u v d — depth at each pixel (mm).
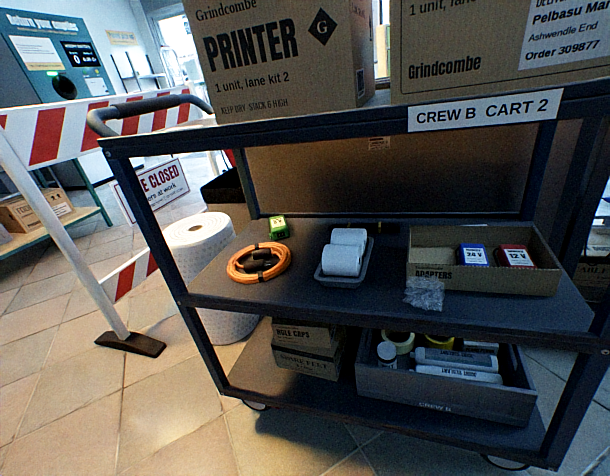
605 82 318
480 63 416
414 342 940
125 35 5321
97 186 4110
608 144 775
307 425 957
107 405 1128
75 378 1263
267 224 1028
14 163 966
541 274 553
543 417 884
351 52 452
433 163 907
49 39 3543
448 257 715
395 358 807
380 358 807
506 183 877
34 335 1549
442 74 434
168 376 1200
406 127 392
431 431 718
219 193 1404
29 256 2420
